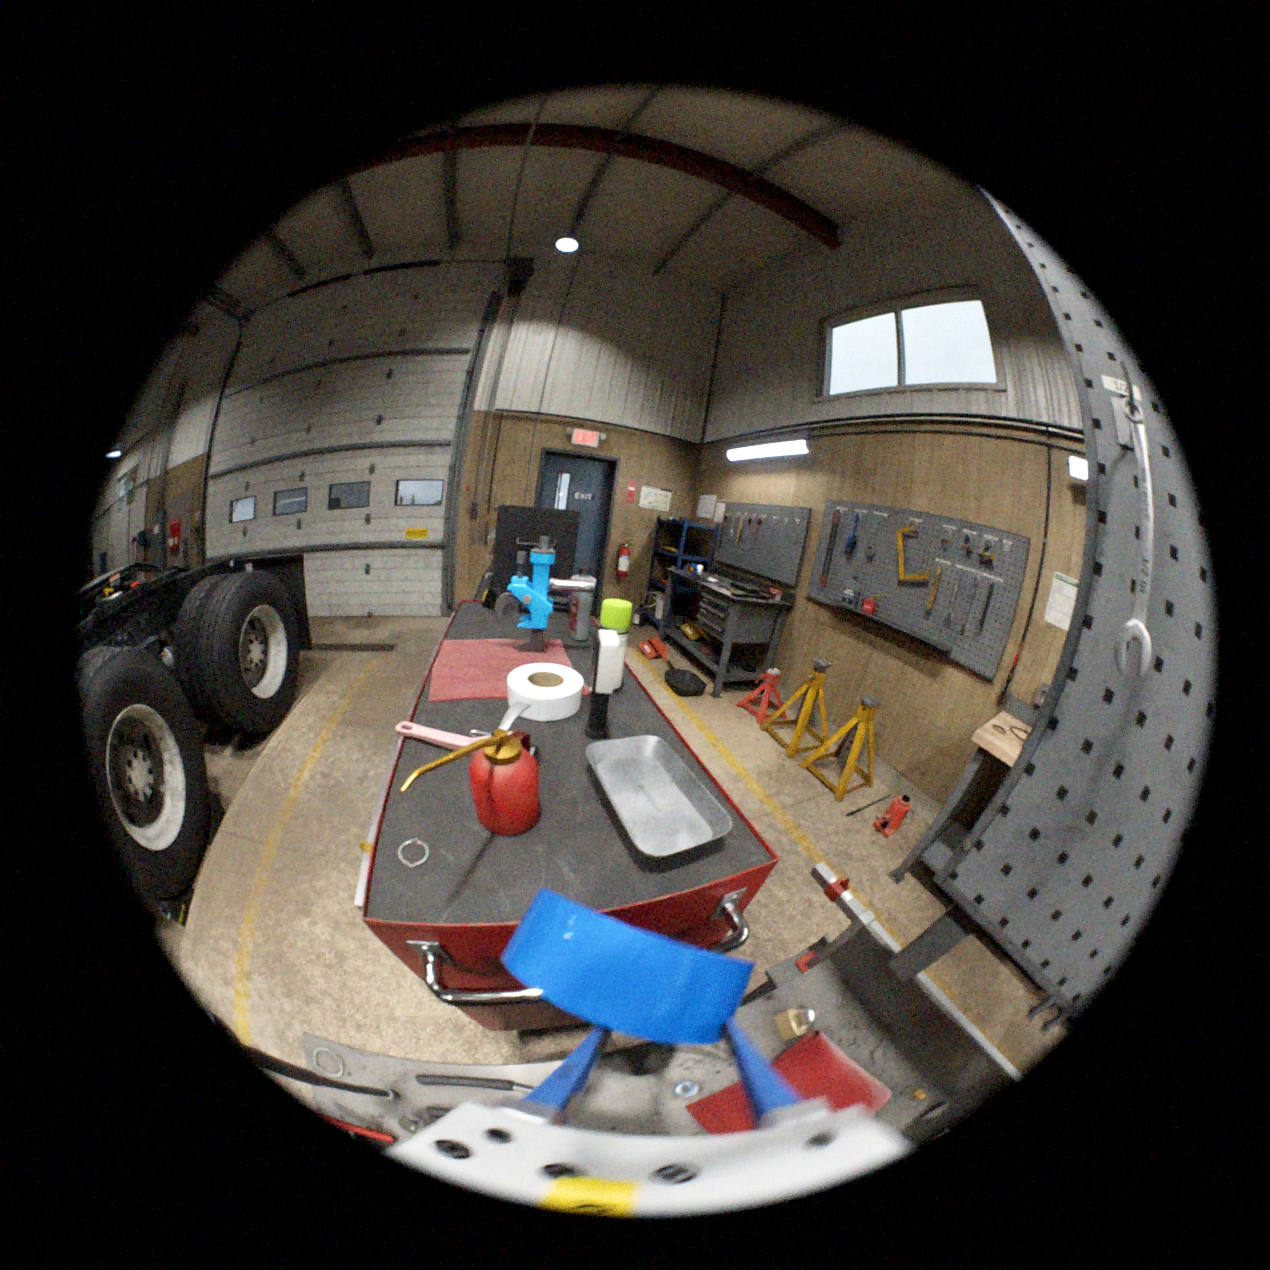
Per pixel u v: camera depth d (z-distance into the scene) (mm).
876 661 2207
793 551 2929
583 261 2687
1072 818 92
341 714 1834
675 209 1674
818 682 2339
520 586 879
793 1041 198
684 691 2980
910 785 1851
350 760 1503
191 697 779
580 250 2571
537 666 767
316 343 1799
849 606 2279
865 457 2131
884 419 1884
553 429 3676
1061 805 106
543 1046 553
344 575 3289
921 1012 151
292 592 1799
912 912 1053
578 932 117
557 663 929
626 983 98
